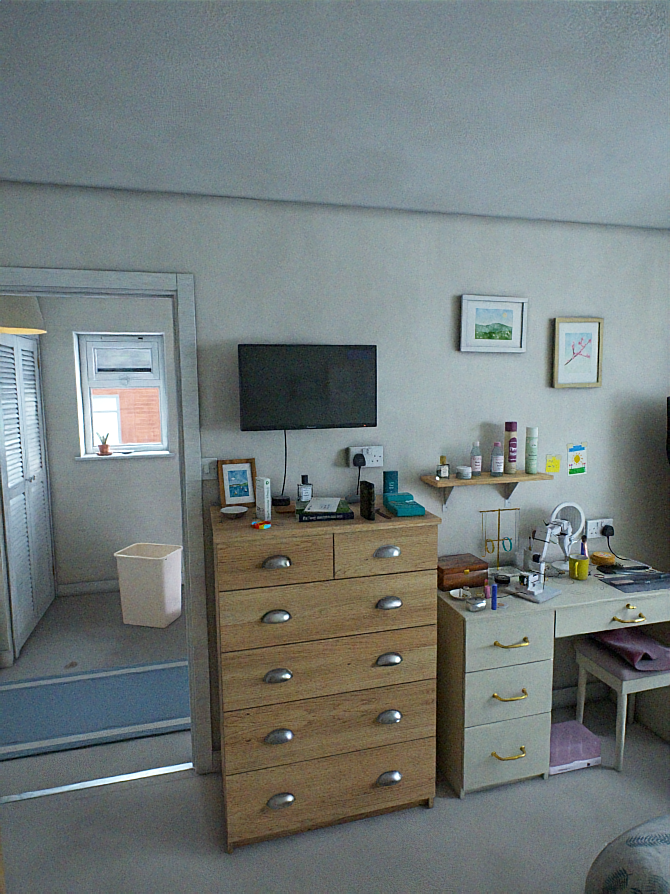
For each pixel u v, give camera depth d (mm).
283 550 1765
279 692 1814
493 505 2465
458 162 1741
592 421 2553
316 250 2139
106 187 1919
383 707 1920
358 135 1544
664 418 2658
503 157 1707
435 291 2284
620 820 1972
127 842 1904
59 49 1135
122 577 3610
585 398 2530
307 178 1860
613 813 2005
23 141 1555
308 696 1842
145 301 4105
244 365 1992
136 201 1956
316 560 1798
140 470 4225
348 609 1846
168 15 1036
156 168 1758
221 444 2125
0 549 3056
